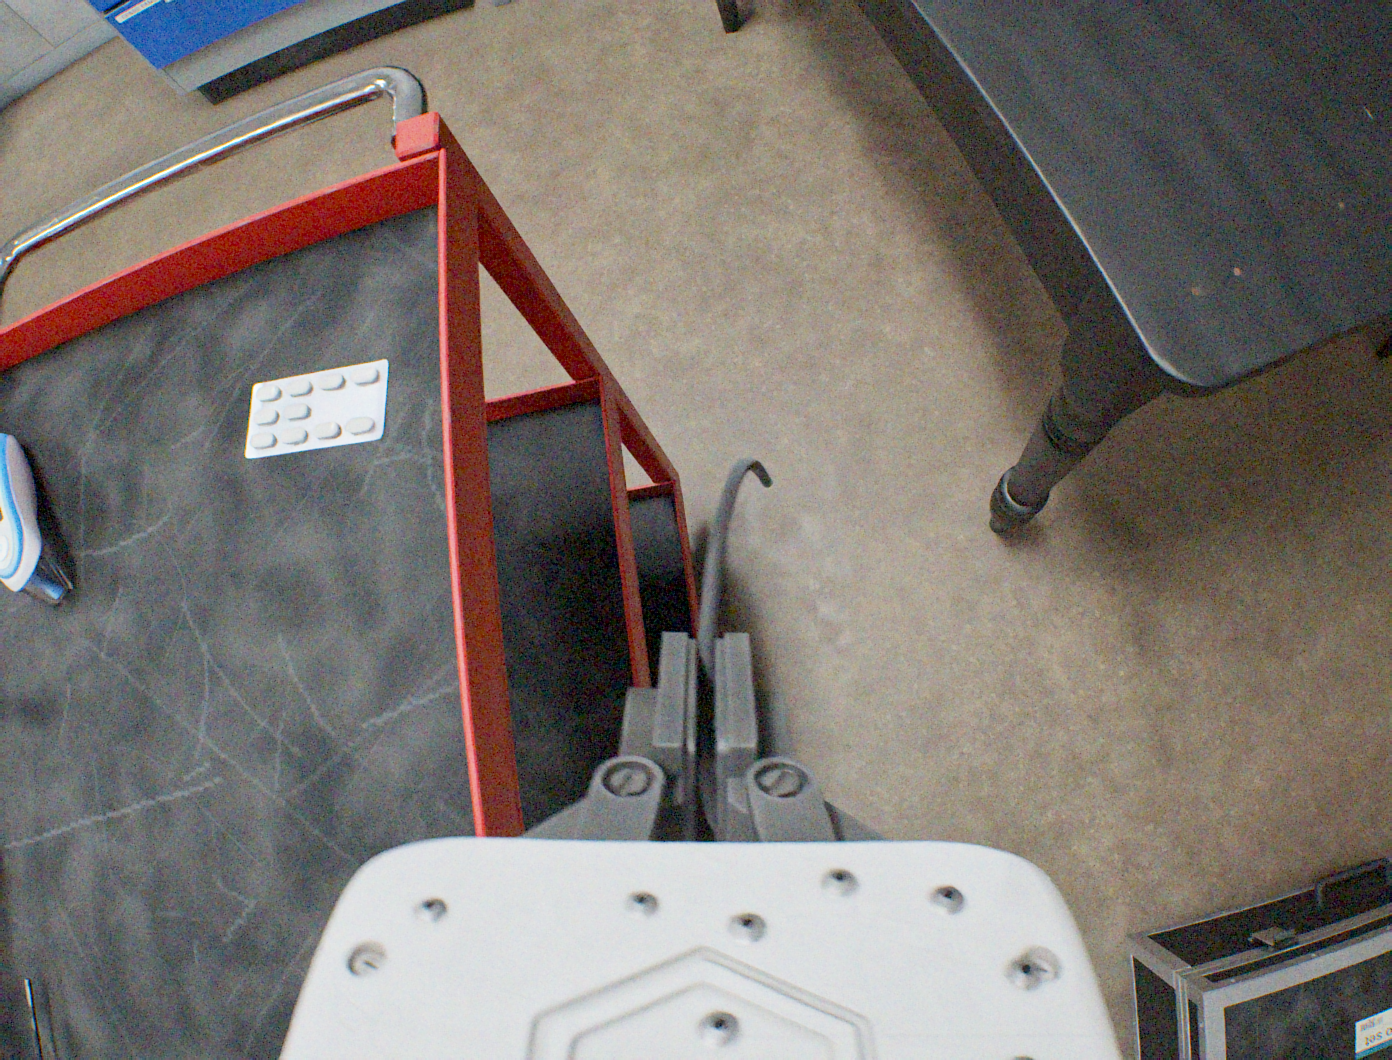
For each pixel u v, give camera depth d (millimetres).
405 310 440
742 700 158
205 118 1652
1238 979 742
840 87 1361
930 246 1270
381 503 418
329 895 380
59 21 1716
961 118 642
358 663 402
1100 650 1104
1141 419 1158
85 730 426
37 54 1793
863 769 1129
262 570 423
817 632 1179
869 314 1263
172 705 417
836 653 1169
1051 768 1084
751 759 147
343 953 92
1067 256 575
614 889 102
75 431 474
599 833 130
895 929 95
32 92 1893
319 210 435
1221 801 1028
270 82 1632
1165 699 1073
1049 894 100
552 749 701
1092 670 1101
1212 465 1125
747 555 1219
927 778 1112
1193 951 875
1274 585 1073
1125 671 1092
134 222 1621
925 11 525
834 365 1255
